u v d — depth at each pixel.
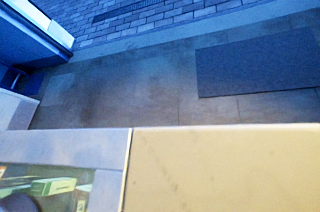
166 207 0.098
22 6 1.448
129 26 1.702
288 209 0.080
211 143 0.103
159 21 1.559
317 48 0.949
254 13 1.205
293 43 1.008
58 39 1.744
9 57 1.836
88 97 1.482
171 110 1.126
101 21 1.941
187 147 0.108
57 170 0.654
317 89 0.872
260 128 0.097
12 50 1.708
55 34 1.716
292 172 0.084
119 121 1.247
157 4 1.680
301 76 0.917
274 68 0.986
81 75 1.652
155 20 1.588
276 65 0.989
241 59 1.087
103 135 0.136
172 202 0.098
